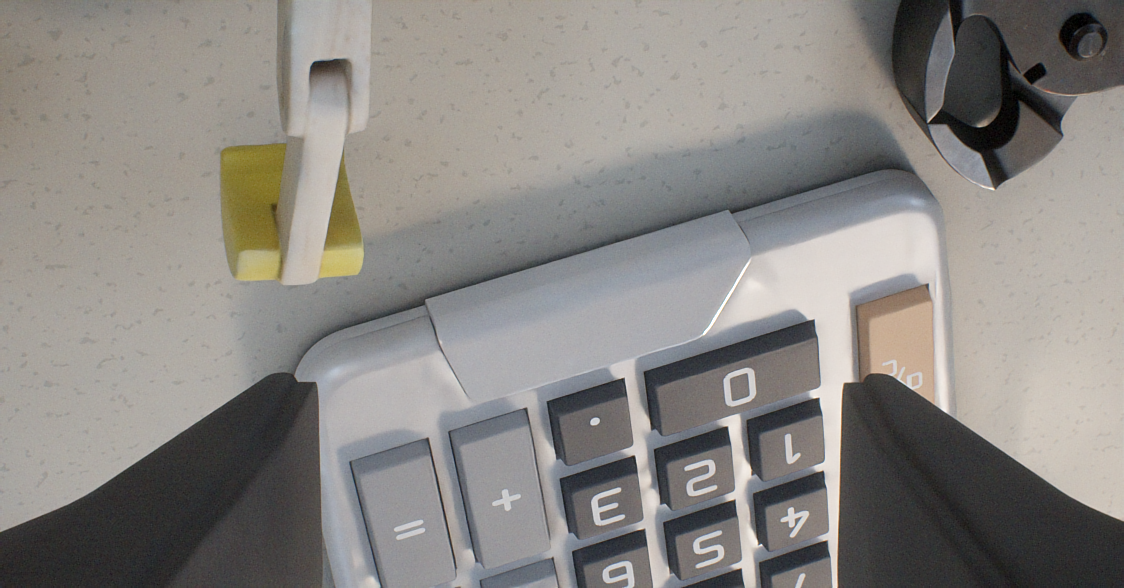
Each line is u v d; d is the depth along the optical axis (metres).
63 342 0.420
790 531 0.485
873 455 0.111
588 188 0.436
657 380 0.449
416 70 0.409
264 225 0.374
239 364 0.435
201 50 0.393
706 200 0.446
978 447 0.107
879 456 0.109
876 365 0.464
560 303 0.434
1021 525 0.093
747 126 0.438
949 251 0.473
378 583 0.463
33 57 0.384
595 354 0.443
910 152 0.454
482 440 0.443
